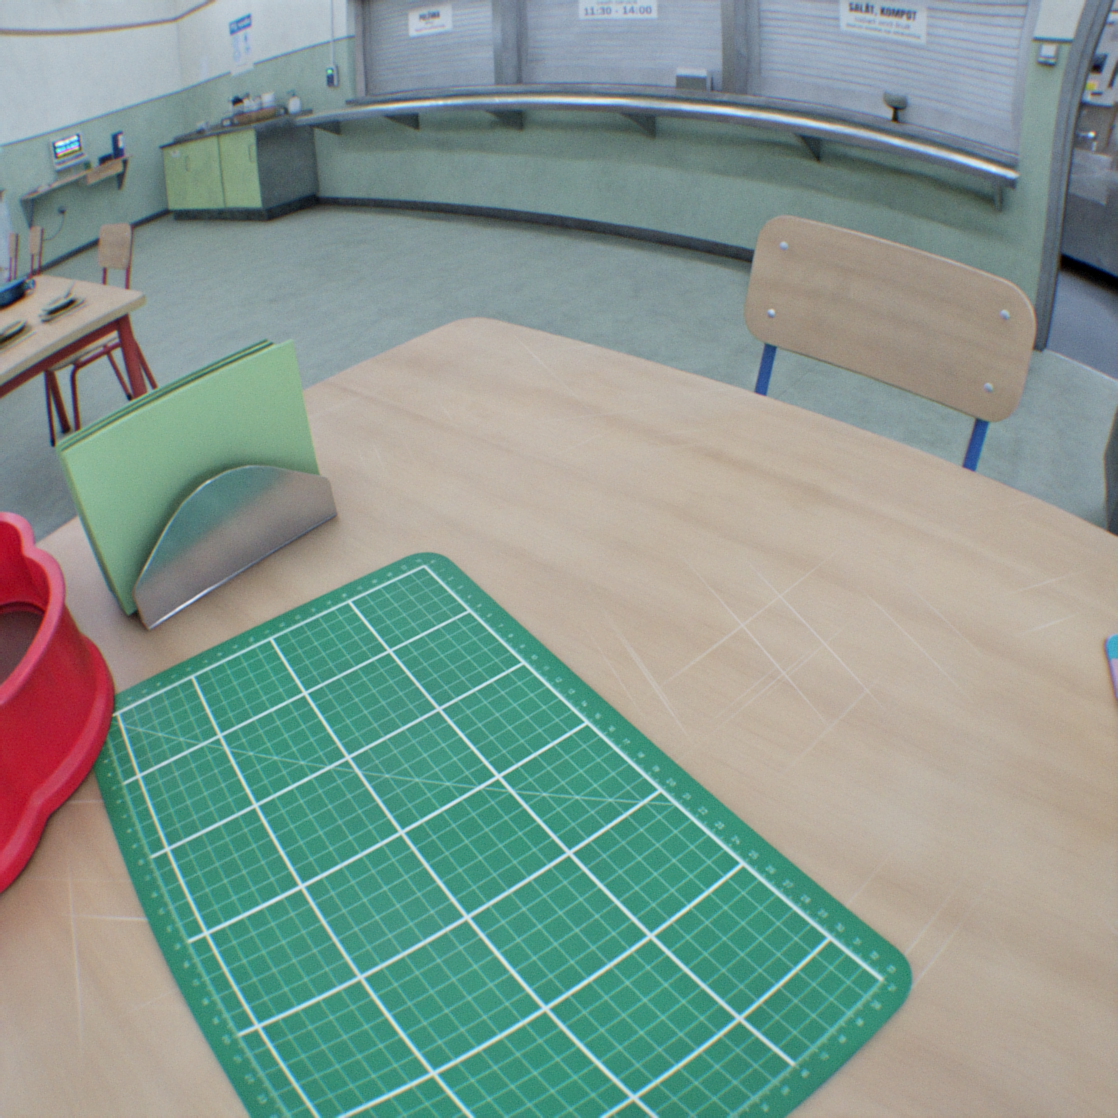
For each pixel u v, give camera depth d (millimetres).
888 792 312
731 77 2965
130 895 270
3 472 2181
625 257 3520
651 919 270
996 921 249
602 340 2657
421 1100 208
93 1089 193
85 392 2657
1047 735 325
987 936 244
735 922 266
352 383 663
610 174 3677
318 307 3134
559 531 475
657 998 243
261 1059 214
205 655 390
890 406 2242
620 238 3824
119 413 390
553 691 367
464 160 4207
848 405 2242
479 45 3815
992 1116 183
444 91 3934
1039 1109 182
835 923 261
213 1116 192
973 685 358
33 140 4641
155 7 4882
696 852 294
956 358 763
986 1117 183
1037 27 1938
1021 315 692
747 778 325
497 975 253
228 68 5041
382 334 2801
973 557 442
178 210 5671
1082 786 295
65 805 304
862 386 2354
